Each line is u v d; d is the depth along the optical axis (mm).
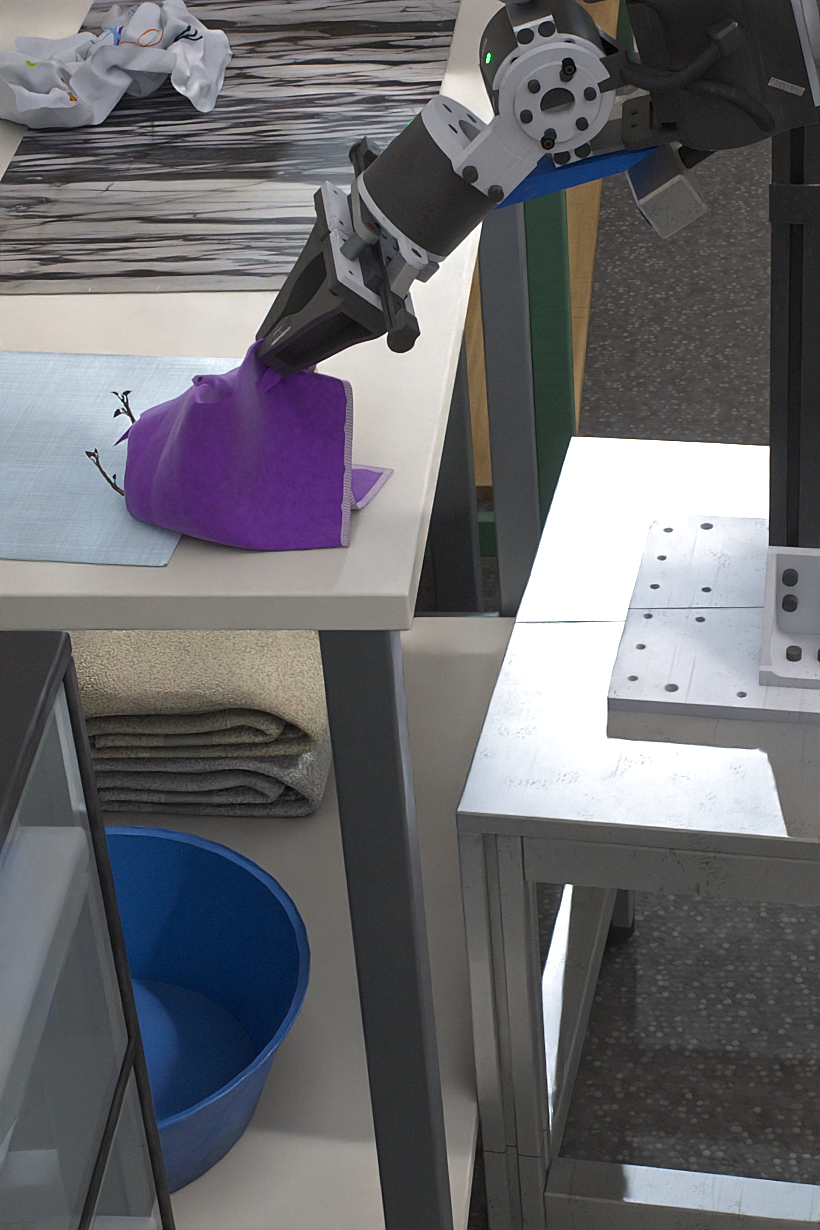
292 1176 1708
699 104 1172
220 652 2010
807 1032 2091
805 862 1573
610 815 1592
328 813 2014
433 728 2092
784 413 1620
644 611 1749
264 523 1264
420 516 1279
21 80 1707
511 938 1656
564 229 2221
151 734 1988
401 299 1201
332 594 1229
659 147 1213
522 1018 1694
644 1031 2105
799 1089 2041
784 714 1652
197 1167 1695
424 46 1753
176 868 1838
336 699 1279
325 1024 1823
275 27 1799
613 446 1944
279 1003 1759
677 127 1189
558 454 2348
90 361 1427
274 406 1280
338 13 1812
